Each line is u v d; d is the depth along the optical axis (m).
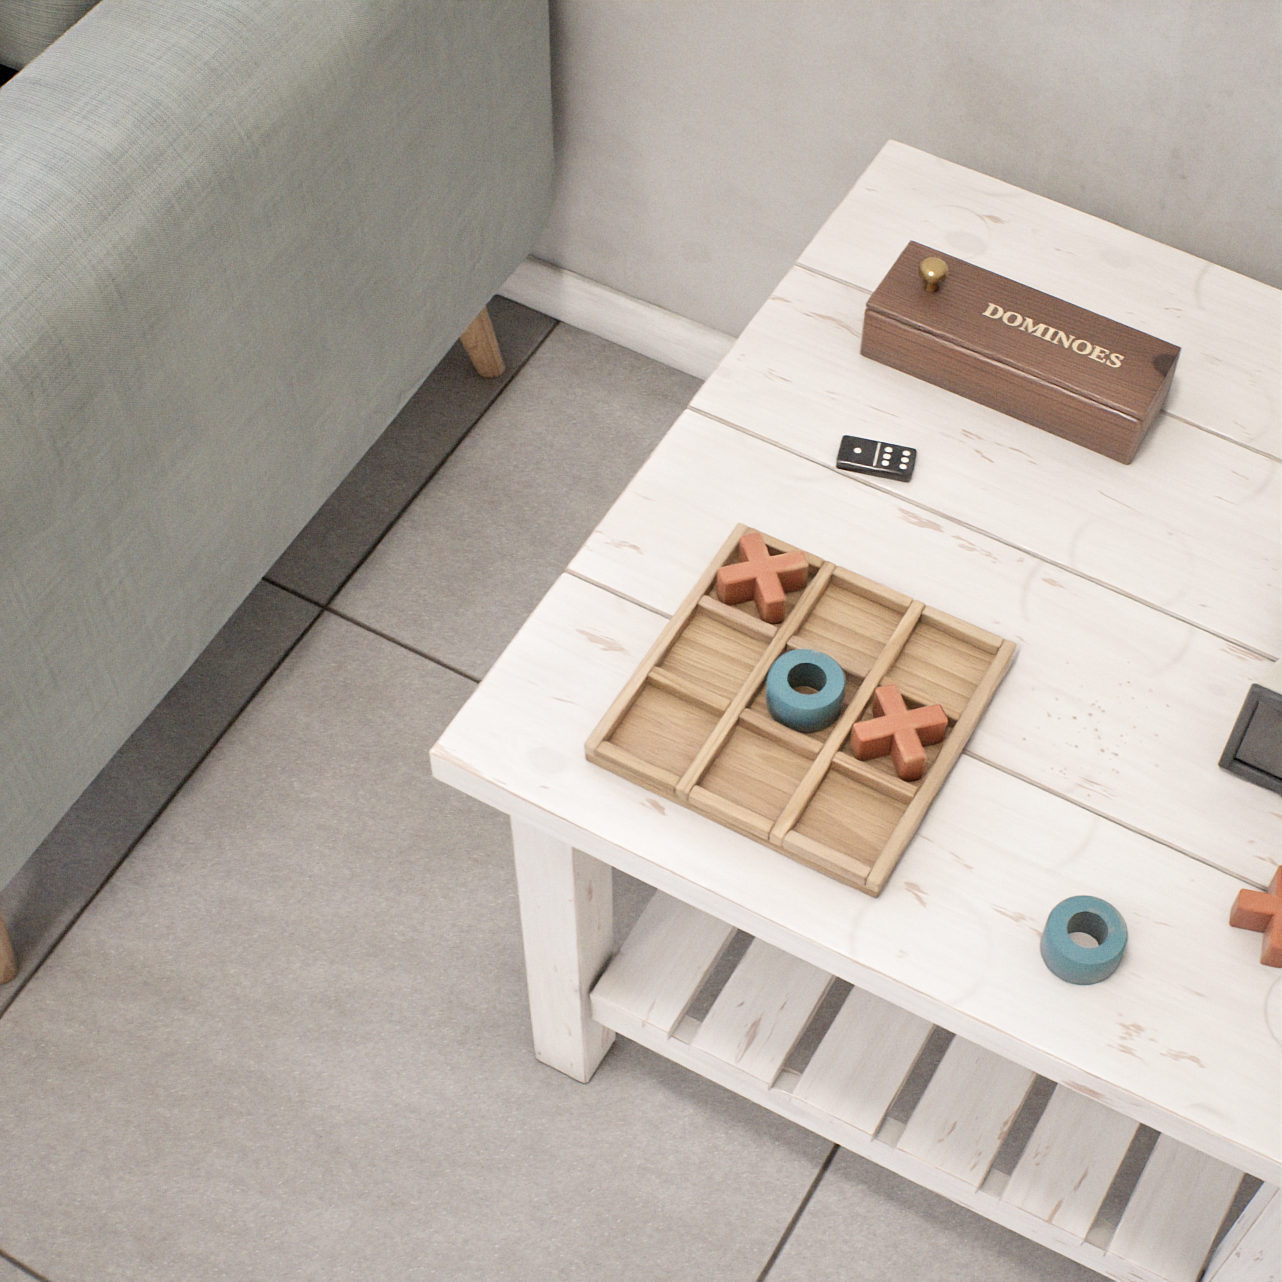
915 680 1.211
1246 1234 1.197
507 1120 1.536
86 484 1.294
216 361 1.372
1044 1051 1.088
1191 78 1.440
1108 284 1.408
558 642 1.234
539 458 1.899
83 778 1.450
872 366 1.361
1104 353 1.307
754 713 1.185
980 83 1.541
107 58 1.282
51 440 1.241
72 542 1.307
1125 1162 1.519
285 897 1.641
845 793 1.167
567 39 1.724
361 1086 1.550
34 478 1.241
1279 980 1.110
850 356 1.366
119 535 1.353
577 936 1.355
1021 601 1.254
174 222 1.272
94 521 1.319
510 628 1.791
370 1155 1.519
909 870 1.149
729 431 1.328
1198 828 1.165
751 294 1.850
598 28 1.697
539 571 1.826
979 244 1.428
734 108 1.689
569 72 1.753
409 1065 1.560
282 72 1.326
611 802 1.172
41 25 1.410
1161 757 1.192
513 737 1.196
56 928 1.621
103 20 1.306
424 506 1.867
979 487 1.304
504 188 1.663
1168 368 1.301
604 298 1.940
